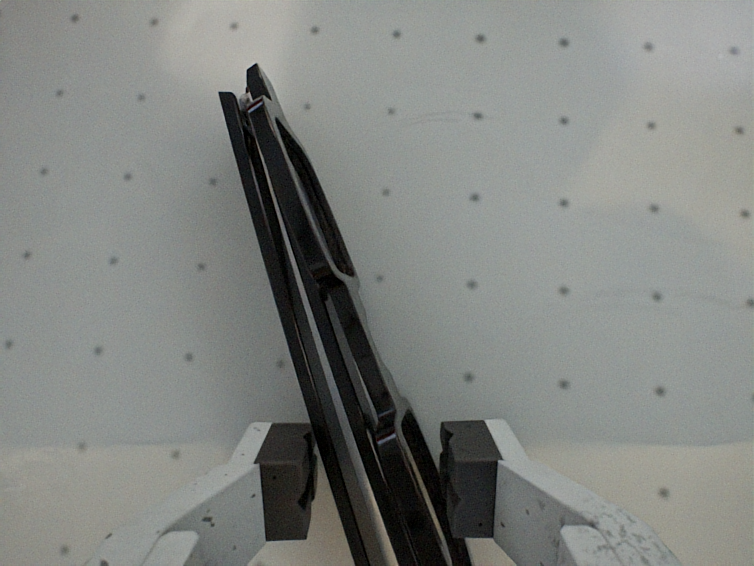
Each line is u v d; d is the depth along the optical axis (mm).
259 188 92
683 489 100
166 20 122
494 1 121
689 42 118
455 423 89
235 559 72
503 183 113
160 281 110
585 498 65
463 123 115
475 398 104
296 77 118
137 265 111
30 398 106
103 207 113
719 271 108
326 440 87
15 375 107
